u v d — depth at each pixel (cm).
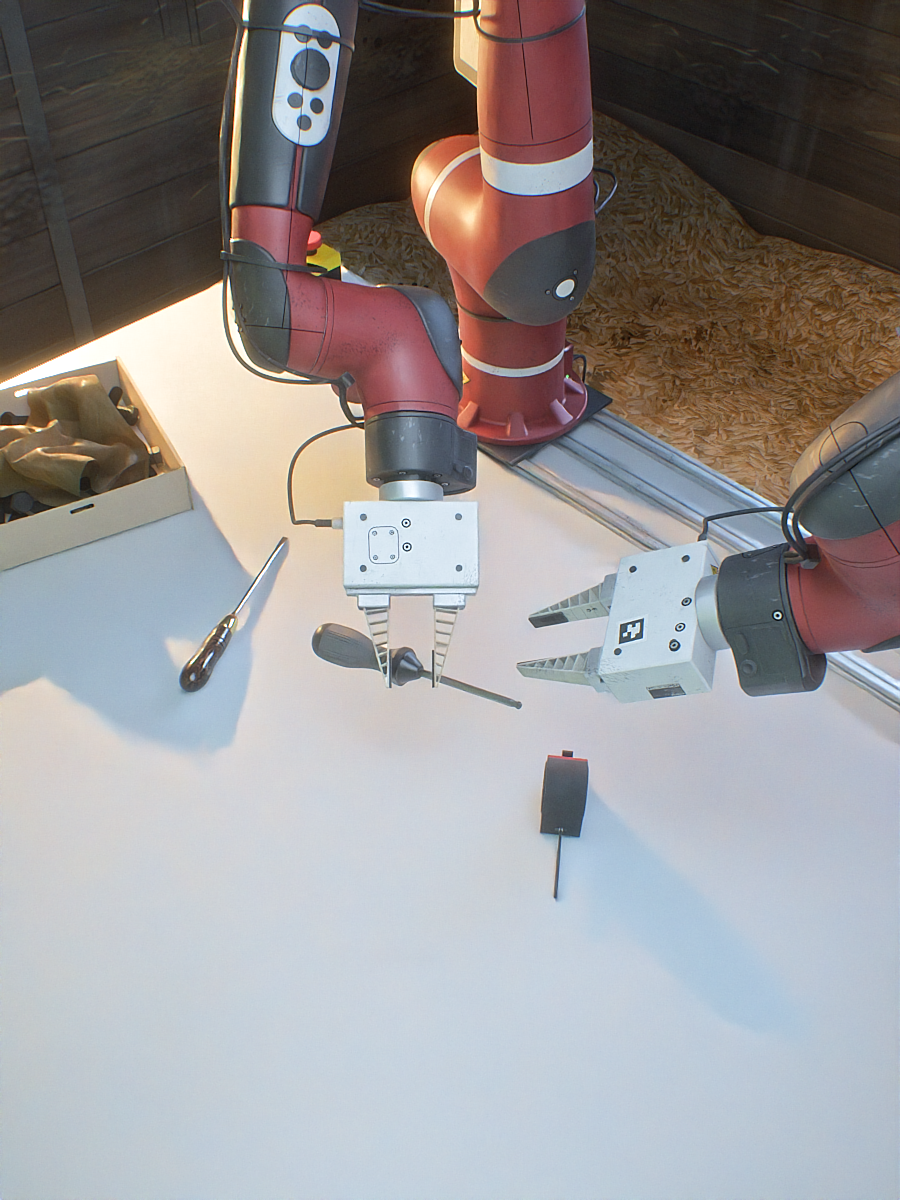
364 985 100.0
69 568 135.1
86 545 137.9
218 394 159.5
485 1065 95.2
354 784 114.7
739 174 325.4
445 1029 97.3
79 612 130.2
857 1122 92.3
